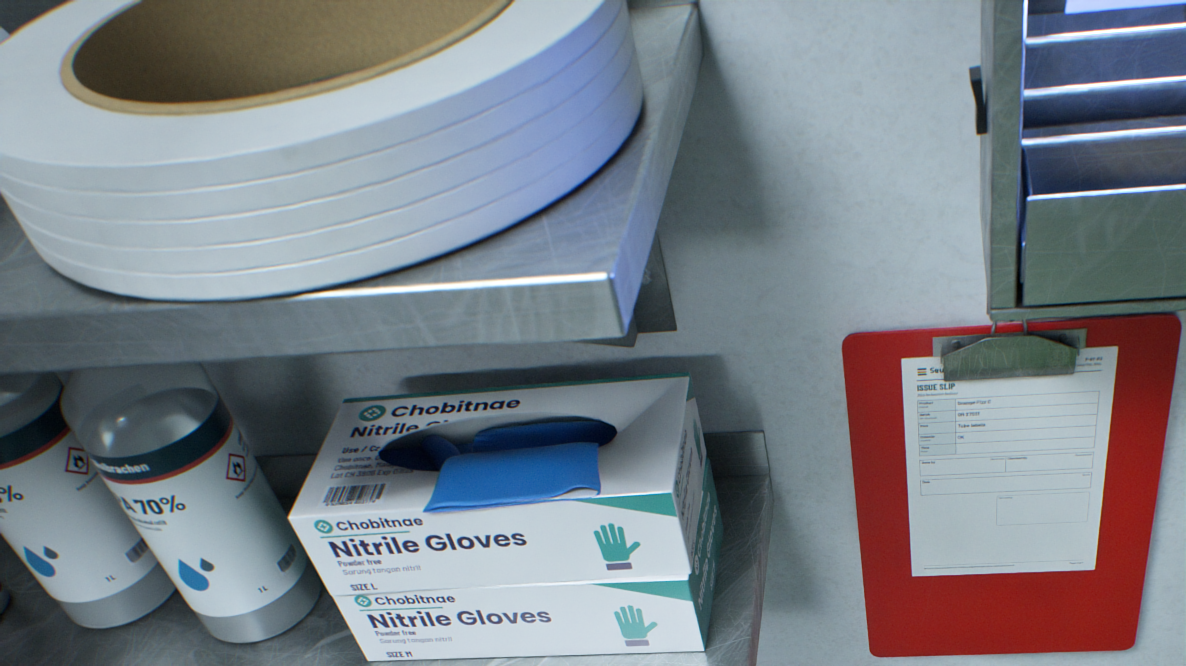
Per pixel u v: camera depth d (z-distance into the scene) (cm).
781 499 95.2
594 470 72.8
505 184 50.1
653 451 73.7
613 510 72.0
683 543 73.9
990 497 92.1
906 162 74.4
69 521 81.7
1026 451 88.7
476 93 47.3
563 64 50.1
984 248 71.1
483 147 48.6
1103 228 62.7
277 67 64.8
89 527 82.8
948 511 93.4
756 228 78.2
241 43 63.1
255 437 93.6
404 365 87.8
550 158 51.2
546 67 49.3
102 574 85.1
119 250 48.5
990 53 59.1
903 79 70.7
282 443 93.9
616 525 72.9
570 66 50.5
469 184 49.1
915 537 95.6
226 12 61.9
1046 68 69.2
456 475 73.3
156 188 45.9
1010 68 57.5
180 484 75.4
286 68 65.0
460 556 75.1
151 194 46.1
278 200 46.4
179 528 77.5
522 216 51.4
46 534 81.6
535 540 74.0
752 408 88.8
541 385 79.9
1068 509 92.5
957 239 78.0
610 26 53.1
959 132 72.8
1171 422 87.6
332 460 76.6
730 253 79.6
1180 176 71.9
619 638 80.0
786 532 97.8
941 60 69.8
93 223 47.9
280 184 46.0
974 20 68.0
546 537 73.8
